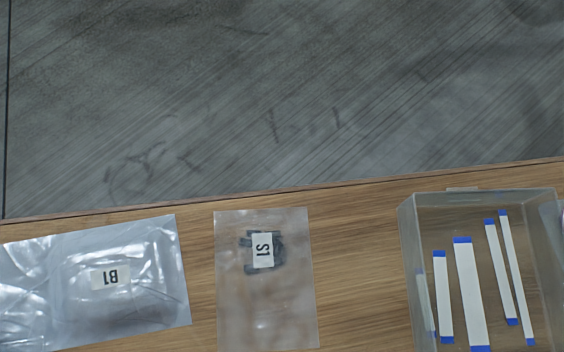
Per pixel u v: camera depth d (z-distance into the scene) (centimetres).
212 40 140.1
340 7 144.1
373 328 39.5
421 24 142.5
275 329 39.3
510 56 139.3
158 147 129.4
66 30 140.7
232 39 140.3
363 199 42.9
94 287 38.2
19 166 127.4
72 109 132.7
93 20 141.9
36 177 126.5
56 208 123.9
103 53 138.4
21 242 41.4
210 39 140.2
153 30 141.0
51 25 141.2
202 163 128.1
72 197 124.8
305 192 43.1
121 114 132.4
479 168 44.0
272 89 135.3
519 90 135.9
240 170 127.6
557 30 142.3
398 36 141.1
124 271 38.6
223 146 129.7
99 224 42.0
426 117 133.0
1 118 131.7
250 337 39.1
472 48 140.1
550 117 133.3
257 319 39.6
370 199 42.9
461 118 133.0
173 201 42.8
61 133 130.5
